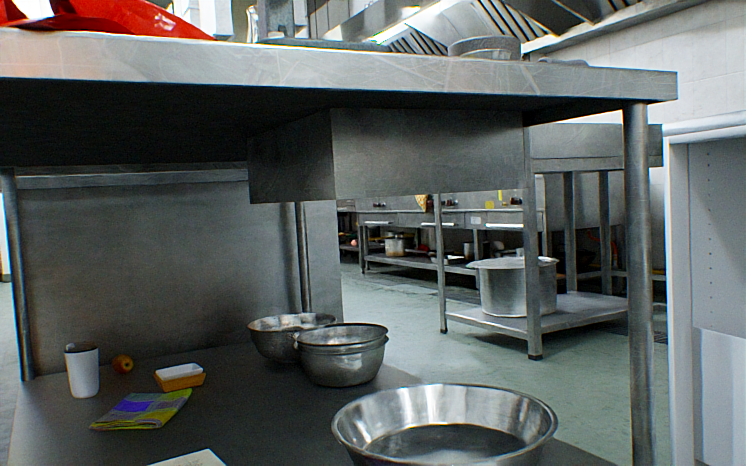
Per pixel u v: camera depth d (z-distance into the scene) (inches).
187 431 55.27
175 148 63.43
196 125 46.24
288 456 48.63
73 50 22.59
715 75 138.95
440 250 124.01
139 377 73.90
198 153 71.07
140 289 84.74
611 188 152.96
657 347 106.07
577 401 81.92
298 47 26.65
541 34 173.20
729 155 52.72
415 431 52.15
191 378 68.10
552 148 102.11
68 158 67.97
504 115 47.94
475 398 52.81
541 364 99.87
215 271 89.46
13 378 109.73
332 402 60.89
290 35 33.84
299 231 91.10
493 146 47.54
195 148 64.68
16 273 74.15
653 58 152.39
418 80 29.52
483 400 52.42
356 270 241.64
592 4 154.48
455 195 173.68
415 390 53.73
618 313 115.39
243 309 91.59
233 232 90.49
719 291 53.18
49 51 22.24
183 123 44.72
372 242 254.45
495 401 51.77
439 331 127.68
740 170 53.13
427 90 29.77
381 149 42.98
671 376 52.65
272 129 51.41
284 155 49.43
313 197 44.88
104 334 82.80
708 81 140.51
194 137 54.25
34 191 78.37
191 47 24.55
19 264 74.31
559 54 179.26
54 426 58.54
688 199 51.96
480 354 108.04
